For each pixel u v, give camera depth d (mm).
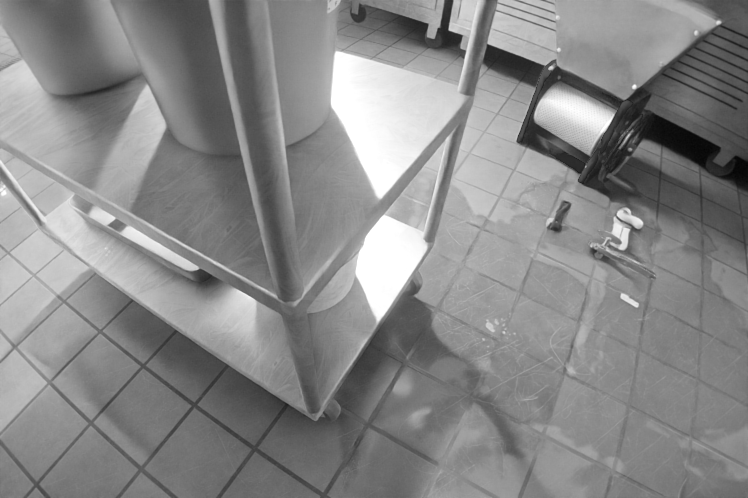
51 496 656
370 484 693
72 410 756
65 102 534
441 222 1076
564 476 695
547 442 734
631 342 863
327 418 715
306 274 346
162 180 420
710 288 959
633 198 1163
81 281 949
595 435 739
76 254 784
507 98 1495
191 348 847
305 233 374
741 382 797
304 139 463
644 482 681
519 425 755
